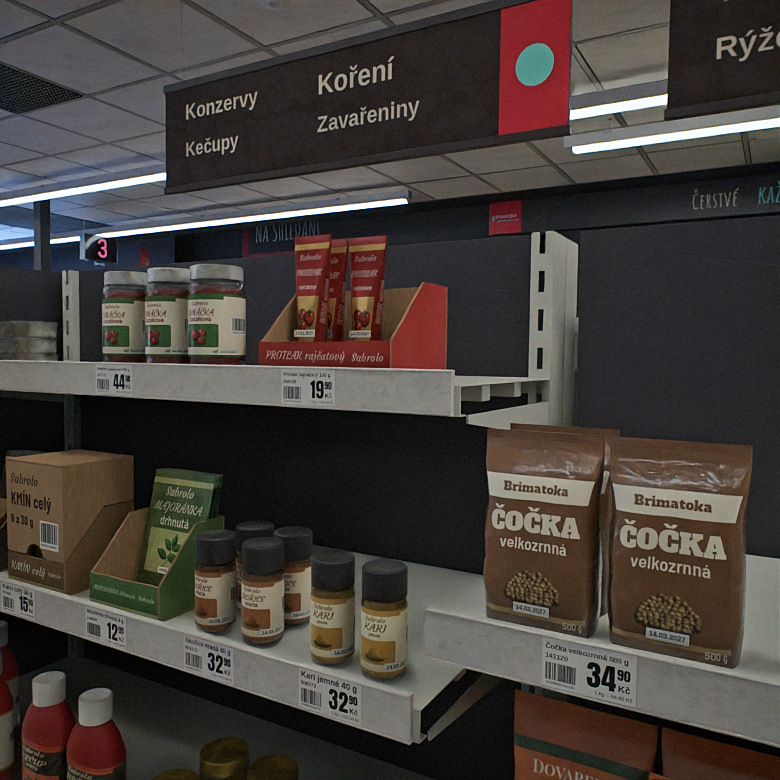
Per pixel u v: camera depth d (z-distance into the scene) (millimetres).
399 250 1014
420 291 754
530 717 677
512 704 956
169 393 826
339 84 1611
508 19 1404
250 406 1168
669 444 524
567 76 1350
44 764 899
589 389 886
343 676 627
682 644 504
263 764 865
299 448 1120
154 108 3808
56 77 3394
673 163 4761
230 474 1197
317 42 2982
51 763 898
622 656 502
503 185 5424
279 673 663
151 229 6694
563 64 1353
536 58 1379
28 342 1009
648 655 493
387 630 634
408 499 1024
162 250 8508
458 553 987
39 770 902
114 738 867
